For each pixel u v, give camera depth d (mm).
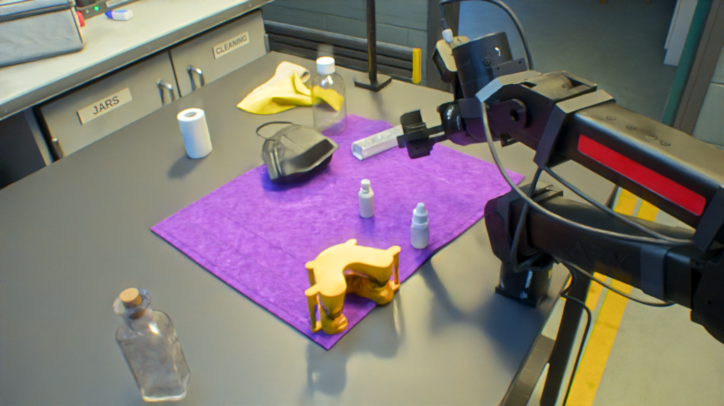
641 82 2946
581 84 533
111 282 731
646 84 2925
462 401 570
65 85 1044
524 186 646
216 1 1363
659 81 2949
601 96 510
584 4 4014
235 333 654
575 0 4095
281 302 686
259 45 1514
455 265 732
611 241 505
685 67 2069
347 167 925
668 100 2164
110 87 1166
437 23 2343
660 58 3191
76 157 995
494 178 883
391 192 863
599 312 1683
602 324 1644
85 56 1101
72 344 649
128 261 763
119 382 604
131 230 818
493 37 586
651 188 449
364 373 602
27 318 685
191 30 1259
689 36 2007
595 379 1493
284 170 857
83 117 1133
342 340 640
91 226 830
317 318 662
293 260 746
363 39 2596
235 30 1422
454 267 729
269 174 865
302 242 776
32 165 1159
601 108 498
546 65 3166
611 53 3274
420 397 576
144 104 1252
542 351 1296
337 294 607
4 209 874
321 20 2680
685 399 1433
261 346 637
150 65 1235
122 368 619
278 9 2790
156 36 1185
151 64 1236
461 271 723
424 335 641
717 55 1842
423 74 2528
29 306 701
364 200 794
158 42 1193
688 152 431
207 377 605
